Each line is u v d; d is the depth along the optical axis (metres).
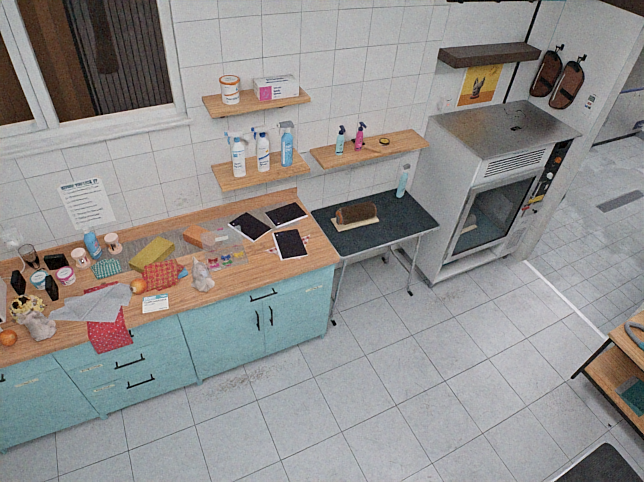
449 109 2.758
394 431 2.462
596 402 2.647
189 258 2.188
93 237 2.066
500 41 2.550
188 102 1.939
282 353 2.809
